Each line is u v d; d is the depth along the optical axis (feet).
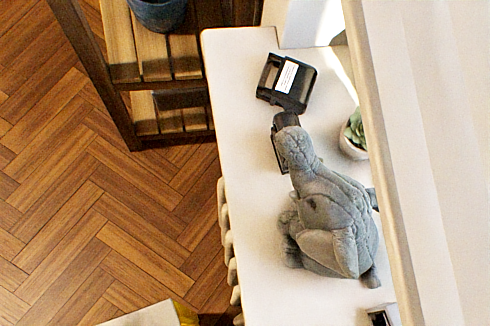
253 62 2.889
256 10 3.609
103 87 4.007
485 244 0.727
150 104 5.076
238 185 2.748
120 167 5.377
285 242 2.548
